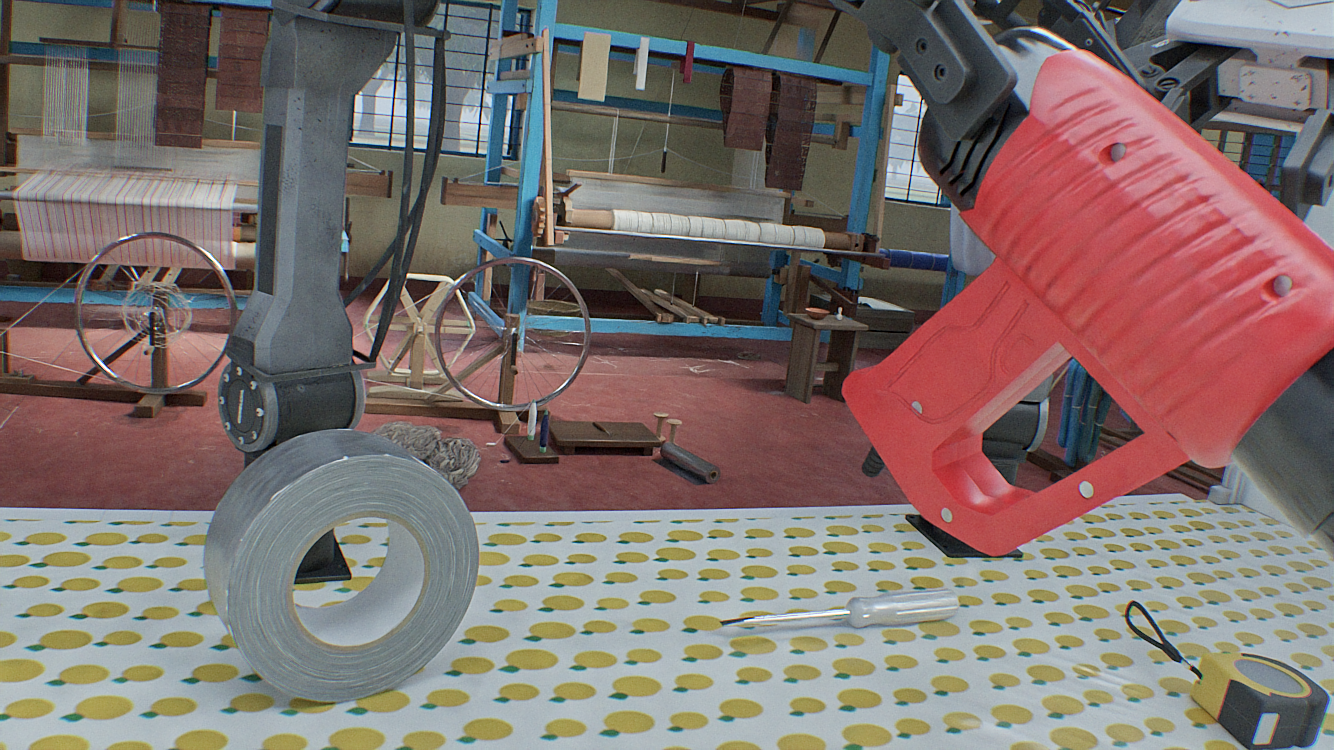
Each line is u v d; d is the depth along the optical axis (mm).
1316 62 378
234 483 528
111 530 717
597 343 6034
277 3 584
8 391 3735
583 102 6182
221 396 667
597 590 736
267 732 510
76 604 604
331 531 707
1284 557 954
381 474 530
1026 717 615
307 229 642
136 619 599
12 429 3366
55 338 4653
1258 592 855
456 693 576
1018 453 878
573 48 6076
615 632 676
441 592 571
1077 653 710
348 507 523
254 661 509
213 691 538
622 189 5839
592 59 5189
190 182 4836
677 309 5973
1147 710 633
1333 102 352
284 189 627
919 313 8453
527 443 3903
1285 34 370
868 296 8234
